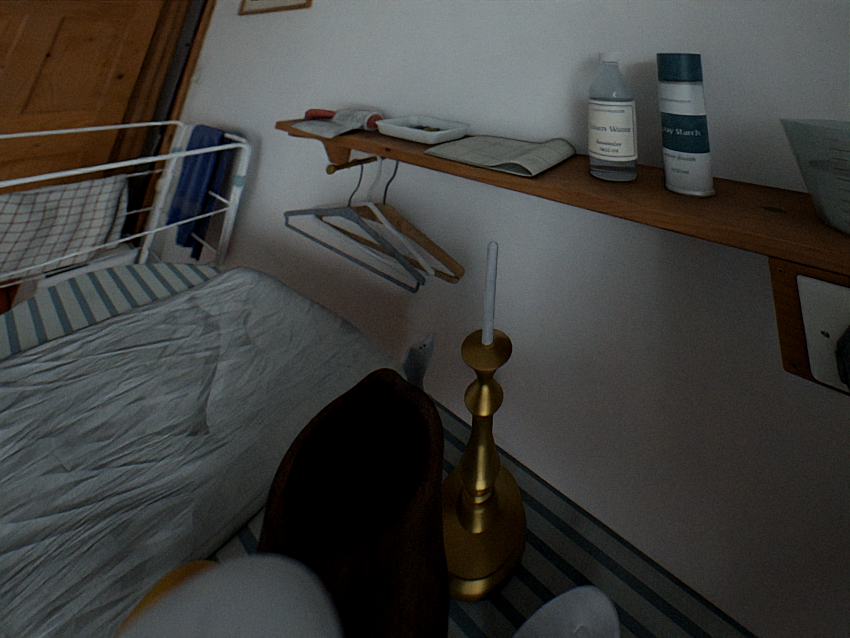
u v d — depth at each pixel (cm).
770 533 37.2
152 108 207.3
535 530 30.1
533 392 52.4
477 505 29.7
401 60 87.7
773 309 41.6
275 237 95.0
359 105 91.5
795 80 46.3
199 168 105.9
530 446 50.8
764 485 38.3
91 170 72.7
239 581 8.9
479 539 28.4
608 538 29.7
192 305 55.5
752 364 41.3
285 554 18.7
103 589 25.9
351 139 64.4
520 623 25.1
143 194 226.5
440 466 22.9
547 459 49.3
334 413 25.9
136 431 36.9
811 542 35.6
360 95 92.4
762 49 49.1
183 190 107.4
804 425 37.9
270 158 106.7
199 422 38.0
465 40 78.4
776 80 47.3
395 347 66.7
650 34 57.6
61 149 175.1
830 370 26.8
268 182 103.8
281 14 128.7
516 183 45.1
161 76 212.1
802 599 35.0
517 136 65.2
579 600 24.8
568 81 62.9
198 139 112.8
